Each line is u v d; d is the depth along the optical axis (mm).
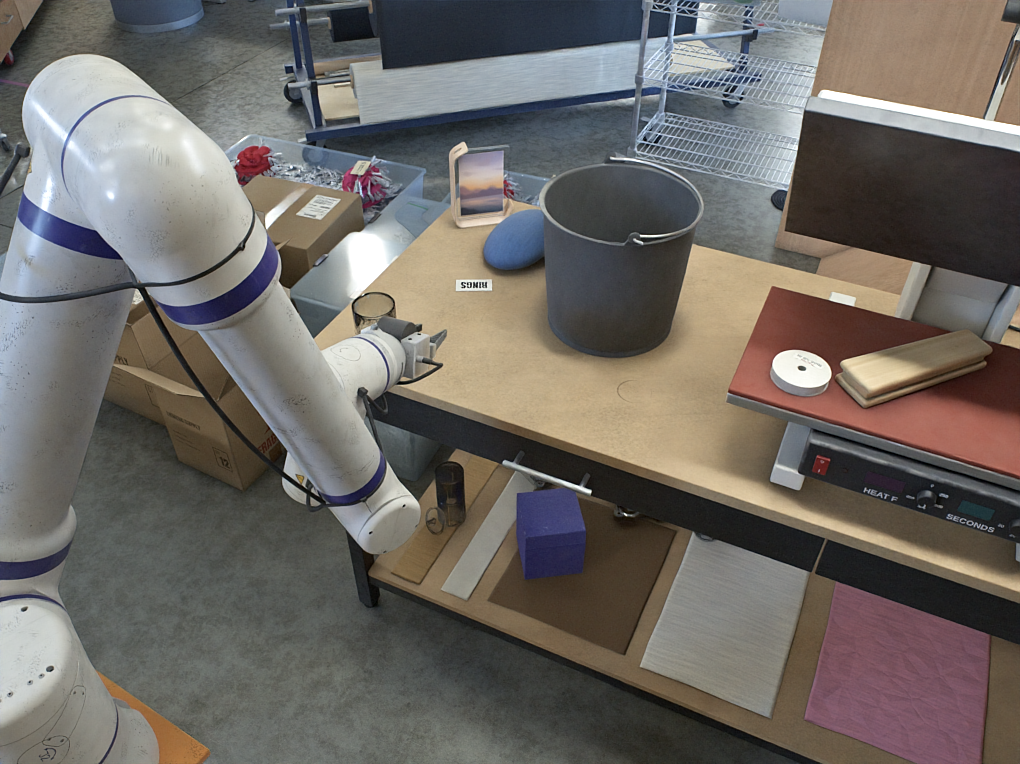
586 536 2186
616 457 1446
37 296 860
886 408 1302
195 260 772
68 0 5827
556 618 2006
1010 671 1900
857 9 2823
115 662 2096
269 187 3244
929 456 1247
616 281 1507
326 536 2390
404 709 2009
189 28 5386
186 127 758
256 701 2023
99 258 860
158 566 2312
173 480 2544
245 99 4569
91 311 885
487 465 2369
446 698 2030
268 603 2226
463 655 2115
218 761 1914
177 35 5295
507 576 2095
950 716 1820
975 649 1940
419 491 2513
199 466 2554
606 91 4101
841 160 1223
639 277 1502
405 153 4096
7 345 883
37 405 908
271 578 2284
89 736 967
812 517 1349
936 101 2887
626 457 1446
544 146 4150
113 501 2482
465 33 3703
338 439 1036
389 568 2115
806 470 1334
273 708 2010
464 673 2079
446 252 1911
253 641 2143
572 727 1976
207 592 2251
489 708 2012
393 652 2121
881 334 1436
